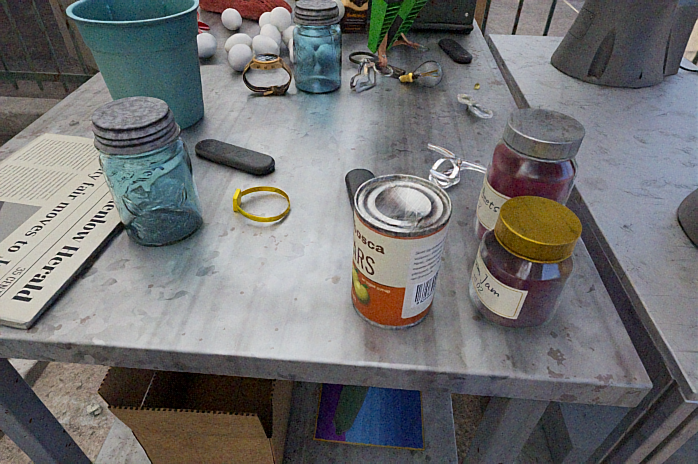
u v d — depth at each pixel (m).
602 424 0.847
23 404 0.588
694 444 0.821
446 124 0.693
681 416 0.447
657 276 0.533
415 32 1.039
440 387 0.381
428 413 0.900
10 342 0.387
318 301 0.418
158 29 0.558
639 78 0.955
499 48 1.141
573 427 0.841
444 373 0.367
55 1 2.455
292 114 0.710
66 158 0.583
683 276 0.534
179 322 0.397
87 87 0.775
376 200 0.355
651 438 0.479
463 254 0.470
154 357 0.385
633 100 0.914
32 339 0.383
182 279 0.437
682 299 0.506
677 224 0.609
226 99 0.748
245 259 0.459
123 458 0.824
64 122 0.677
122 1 0.648
